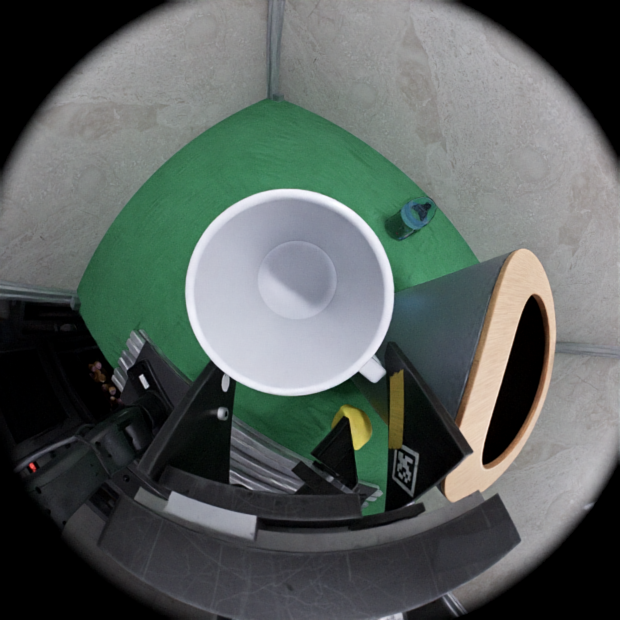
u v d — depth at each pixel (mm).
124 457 108
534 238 230
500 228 308
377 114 291
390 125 302
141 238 307
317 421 362
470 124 167
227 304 92
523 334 157
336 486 152
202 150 330
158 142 243
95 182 165
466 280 112
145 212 307
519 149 123
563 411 166
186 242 328
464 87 102
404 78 160
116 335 292
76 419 335
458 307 103
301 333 126
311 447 358
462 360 81
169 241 321
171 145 283
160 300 317
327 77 239
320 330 121
